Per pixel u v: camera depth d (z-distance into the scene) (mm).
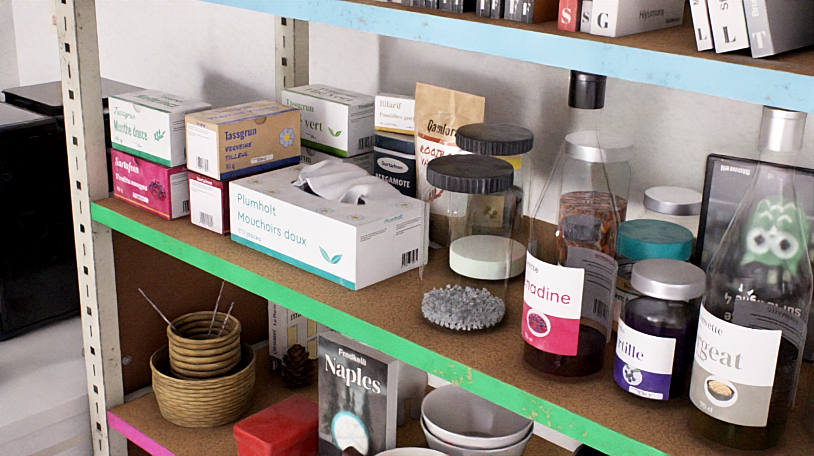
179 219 1345
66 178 1695
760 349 805
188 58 2174
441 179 997
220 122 1257
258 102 1362
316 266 1177
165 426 1472
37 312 1715
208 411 1451
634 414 903
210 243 1266
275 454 1343
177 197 1339
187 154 1305
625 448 872
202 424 1462
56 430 1519
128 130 1359
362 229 1124
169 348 1482
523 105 1600
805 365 1000
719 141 1389
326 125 1393
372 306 1103
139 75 2316
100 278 1446
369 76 1817
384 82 1795
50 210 1687
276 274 1179
